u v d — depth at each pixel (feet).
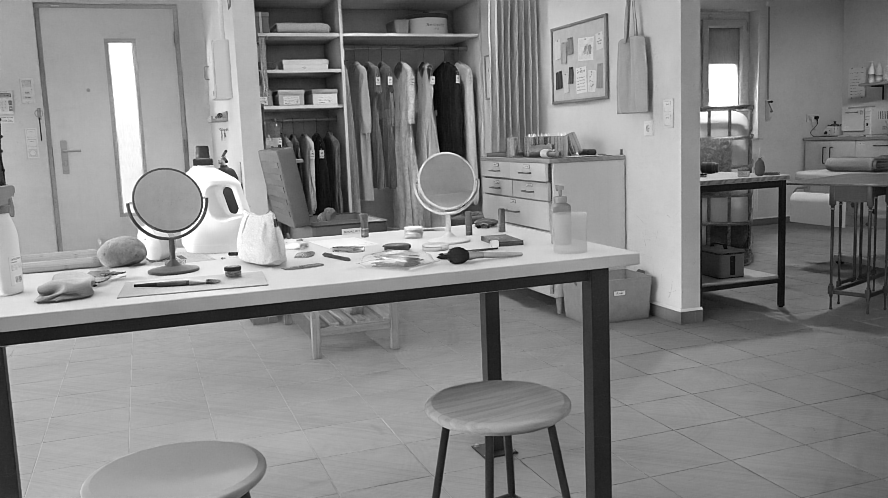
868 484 7.906
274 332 15.183
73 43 20.249
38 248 20.386
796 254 21.628
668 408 10.255
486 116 21.869
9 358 14.057
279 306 5.830
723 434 9.326
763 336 13.506
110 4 20.490
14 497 7.403
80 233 20.770
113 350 14.320
